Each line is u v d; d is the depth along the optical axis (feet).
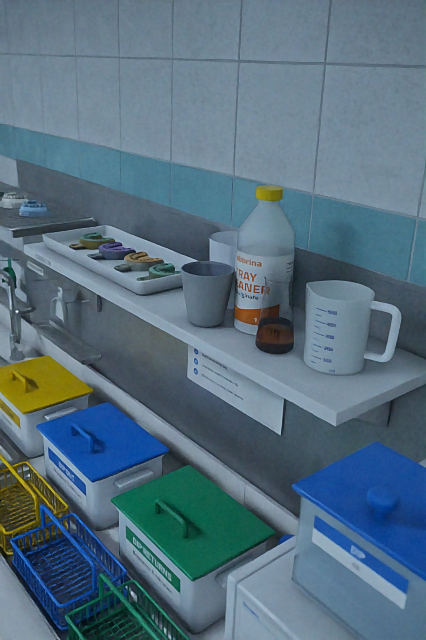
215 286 3.238
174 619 3.625
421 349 3.120
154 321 3.525
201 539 3.590
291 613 1.959
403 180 3.001
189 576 3.334
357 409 2.675
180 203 4.403
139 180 4.740
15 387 5.164
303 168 3.468
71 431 4.516
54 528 4.277
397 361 3.061
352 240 3.310
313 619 1.941
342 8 3.063
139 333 5.212
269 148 3.634
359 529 1.750
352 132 3.168
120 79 4.657
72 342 6.134
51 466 4.642
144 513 3.780
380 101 3.008
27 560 3.749
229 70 3.755
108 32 4.648
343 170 3.261
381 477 1.975
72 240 4.808
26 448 5.000
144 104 4.488
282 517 4.169
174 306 3.648
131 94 4.587
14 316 6.492
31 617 3.604
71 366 6.274
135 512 3.785
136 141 4.662
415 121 2.888
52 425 4.649
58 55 5.299
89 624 3.536
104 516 4.255
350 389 2.777
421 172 2.919
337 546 1.845
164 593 3.655
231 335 3.286
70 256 4.368
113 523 4.329
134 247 4.696
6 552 4.027
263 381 2.902
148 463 4.363
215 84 3.874
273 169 3.644
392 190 3.059
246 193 3.862
